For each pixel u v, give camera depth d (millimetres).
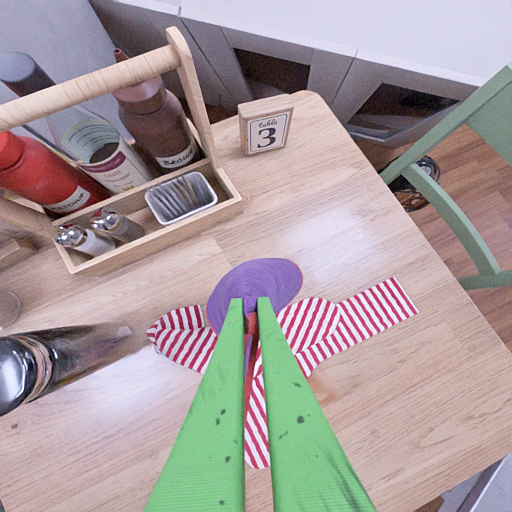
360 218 420
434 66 555
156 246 377
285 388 54
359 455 358
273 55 638
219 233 409
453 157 1280
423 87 618
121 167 311
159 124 279
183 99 1292
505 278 523
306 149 439
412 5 525
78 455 348
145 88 248
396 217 422
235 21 559
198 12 560
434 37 538
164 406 362
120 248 339
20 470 343
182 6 560
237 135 440
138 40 755
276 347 66
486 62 544
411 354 384
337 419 365
